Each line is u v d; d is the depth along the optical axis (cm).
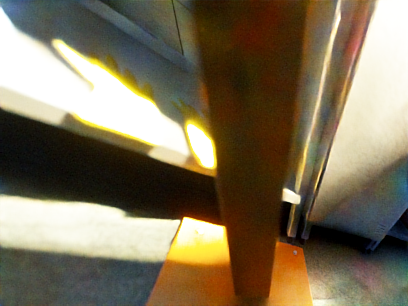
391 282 98.0
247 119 14.9
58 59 25.8
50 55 25.4
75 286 26.0
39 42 25.6
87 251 29.1
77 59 25.5
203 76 12.4
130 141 26.6
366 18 26.1
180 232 39.6
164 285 31.7
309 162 41.9
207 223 45.5
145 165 46.3
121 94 28.5
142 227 36.6
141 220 37.3
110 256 30.5
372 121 38.5
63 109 22.0
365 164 47.1
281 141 16.9
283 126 15.9
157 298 29.9
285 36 11.9
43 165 32.7
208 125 14.5
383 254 118.6
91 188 35.2
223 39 11.4
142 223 37.1
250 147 16.6
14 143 32.0
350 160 44.1
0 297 21.7
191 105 42.1
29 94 20.3
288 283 49.9
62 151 36.1
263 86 13.6
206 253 40.3
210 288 36.2
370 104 35.5
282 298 45.5
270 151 17.3
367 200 59.7
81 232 30.1
